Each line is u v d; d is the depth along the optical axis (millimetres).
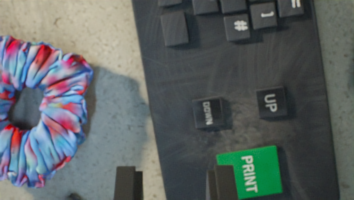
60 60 492
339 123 512
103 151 523
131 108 517
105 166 524
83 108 498
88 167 525
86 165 525
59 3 508
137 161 523
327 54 505
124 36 510
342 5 499
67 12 509
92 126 520
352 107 510
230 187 185
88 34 510
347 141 514
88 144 523
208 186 189
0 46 493
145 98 516
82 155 524
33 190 530
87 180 527
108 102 517
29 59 493
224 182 187
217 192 184
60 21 510
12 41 496
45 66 493
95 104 518
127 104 517
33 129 505
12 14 511
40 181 508
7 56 494
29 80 496
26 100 520
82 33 511
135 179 190
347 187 519
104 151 523
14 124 523
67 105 497
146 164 523
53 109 498
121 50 511
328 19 501
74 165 525
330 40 503
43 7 509
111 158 523
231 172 191
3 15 511
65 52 513
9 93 501
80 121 503
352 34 502
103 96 517
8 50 493
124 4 506
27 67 495
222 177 189
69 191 529
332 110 511
